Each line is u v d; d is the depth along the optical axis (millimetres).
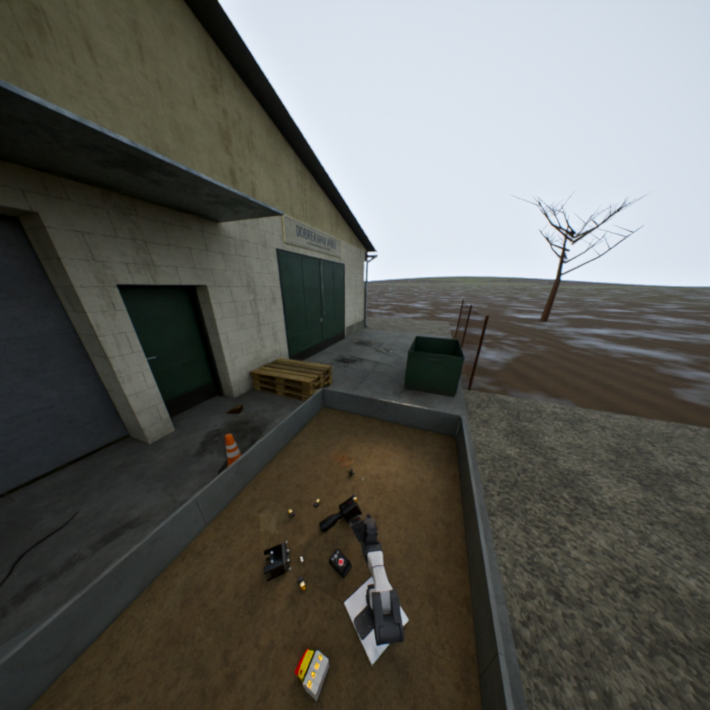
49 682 756
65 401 2185
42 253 1834
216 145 2735
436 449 1884
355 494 1469
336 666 806
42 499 1888
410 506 1394
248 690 756
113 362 2149
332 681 775
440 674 792
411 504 1407
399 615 694
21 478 2013
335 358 5609
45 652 736
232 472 1386
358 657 826
